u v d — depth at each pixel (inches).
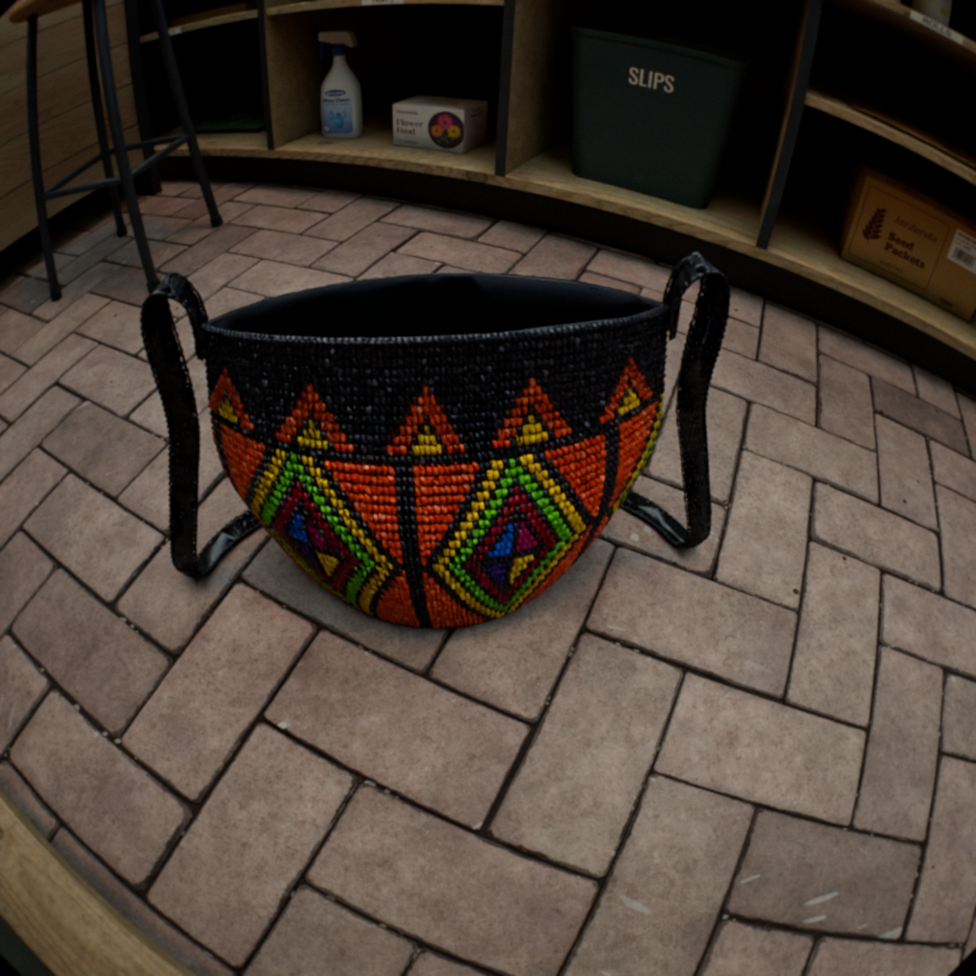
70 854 13.53
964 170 22.57
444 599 18.87
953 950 10.89
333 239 40.45
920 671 19.44
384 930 13.84
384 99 54.03
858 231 32.52
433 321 17.58
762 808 16.49
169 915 13.03
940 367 33.55
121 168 29.14
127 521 23.12
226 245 40.28
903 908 12.86
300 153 43.32
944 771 16.32
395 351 14.46
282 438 16.43
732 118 31.37
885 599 21.93
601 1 40.53
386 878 14.95
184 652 19.50
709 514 21.69
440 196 43.78
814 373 32.37
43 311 35.29
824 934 13.02
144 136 44.48
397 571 18.05
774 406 29.95
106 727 17.11
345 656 19.98
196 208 46.05
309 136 46.25
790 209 40.25
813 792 16.59
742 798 16.75
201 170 38.40
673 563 23.10
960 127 33.82
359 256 38.47
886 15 21.11
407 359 14.67
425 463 16.67
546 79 37.72
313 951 13.06
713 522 24.47
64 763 15.81
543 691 19.45
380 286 16.33
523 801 16.90
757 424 28.84
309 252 38.94
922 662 19.72
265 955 12.73
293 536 18.22
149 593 20.94
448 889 14.84
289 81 40.99
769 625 21.19
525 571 18.97
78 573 21.16
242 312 15.29
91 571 21.29
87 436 26.53
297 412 15.91
